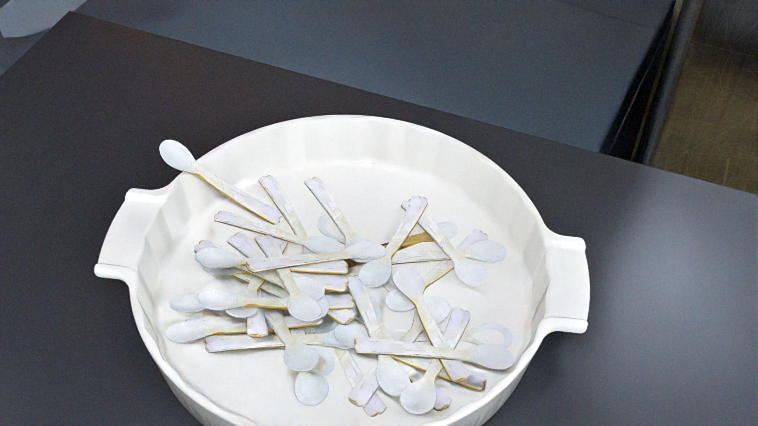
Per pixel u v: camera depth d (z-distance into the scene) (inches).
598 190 31.15
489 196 29.60
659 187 31.32
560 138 45.40
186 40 50.15
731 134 35.24
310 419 24.79
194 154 31.81
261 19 51.01
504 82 47.86
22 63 34.80
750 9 31.57
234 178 30.08
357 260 27.84
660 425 25.26
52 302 27.49
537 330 24.85
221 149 29.16
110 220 29.70
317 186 30.46
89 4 55.91
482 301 27.57
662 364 26.58
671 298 28.18
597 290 28.31
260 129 29.80
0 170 31.06
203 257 26.60
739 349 27.00
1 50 50.11
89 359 26.20
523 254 28.52
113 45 35.67
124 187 30.68
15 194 30.35
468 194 30.23
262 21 50.90
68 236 29.21
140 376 25.87
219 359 25.98
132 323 27.05
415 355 25.36
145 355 26.33
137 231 26.93
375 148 30.97
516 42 50.21
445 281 28.04
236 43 49.88
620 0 54.64
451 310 27.32
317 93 34.11
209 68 34.91
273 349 26.24
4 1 57.19
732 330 27.45
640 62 49.67
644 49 50.64
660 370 26.44
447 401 25.01
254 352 26.16
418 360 25.68
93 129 32.51
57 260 28.55
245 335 25.92
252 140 29.72
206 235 29.01
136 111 33.19
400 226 29.10
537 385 26.00
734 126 34.95
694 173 37.09
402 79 48.02
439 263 28.39
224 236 29.01
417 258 28.30
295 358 24.78
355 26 50.69
